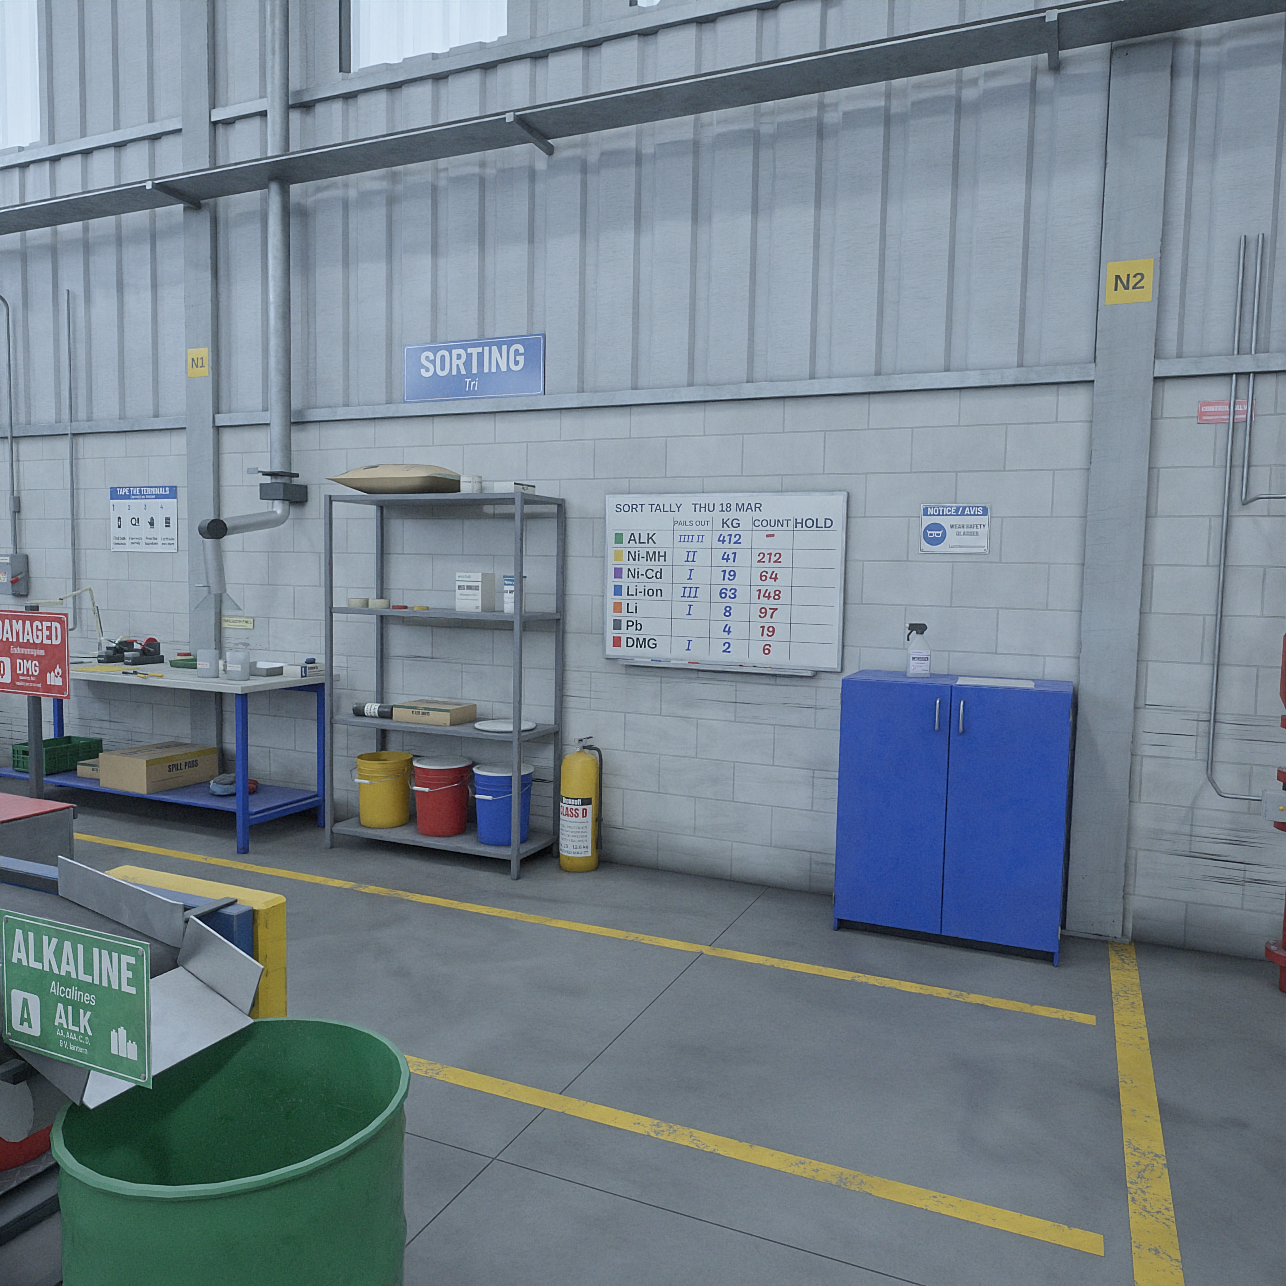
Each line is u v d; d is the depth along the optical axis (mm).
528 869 5067
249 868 4985
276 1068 1711
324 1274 1337
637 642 5046
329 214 5683
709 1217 2365
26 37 6721
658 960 3919
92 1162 1495
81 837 5477
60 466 6697
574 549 5186
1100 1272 2205
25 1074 1709
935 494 4446
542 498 4949
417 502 5225
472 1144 2644
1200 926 4129
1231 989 3754
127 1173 1571
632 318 4979
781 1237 2299
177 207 6140
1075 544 4230
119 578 6538
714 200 4772
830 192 4576
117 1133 1549
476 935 4145
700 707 4958
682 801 5028
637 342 5000
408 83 5418
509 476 5314
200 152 5972
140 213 6267
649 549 4988
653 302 4930
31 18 6708
